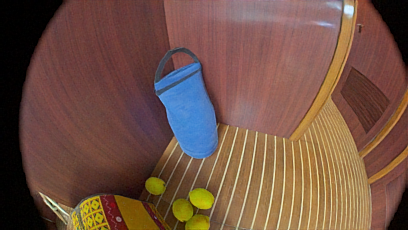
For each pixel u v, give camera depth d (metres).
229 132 0.591
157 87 0.255
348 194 0.250
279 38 0.241
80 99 0.117
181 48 0.252
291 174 0.416
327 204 0.272
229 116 0.573
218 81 0.441
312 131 0.573
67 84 0.071
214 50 0.344
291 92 0.362
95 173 0.169
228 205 0.357
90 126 0.157
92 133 0.165
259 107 0.471
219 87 0.462
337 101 0.741
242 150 0.517
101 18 0.073
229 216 0.328
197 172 0.451
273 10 0.178
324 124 0.611
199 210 0.345
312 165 0.427
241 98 0.469
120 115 0.251
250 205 0.351
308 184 0.368
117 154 0.254
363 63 0.259
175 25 0.289
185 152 0.489
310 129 0.585
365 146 0.319
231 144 0.542
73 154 0.106
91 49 0.099
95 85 0.149
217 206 0.356
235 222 0.310
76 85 0.097
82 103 0.125
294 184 0.382
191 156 0.485
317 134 0.554
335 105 0.796
